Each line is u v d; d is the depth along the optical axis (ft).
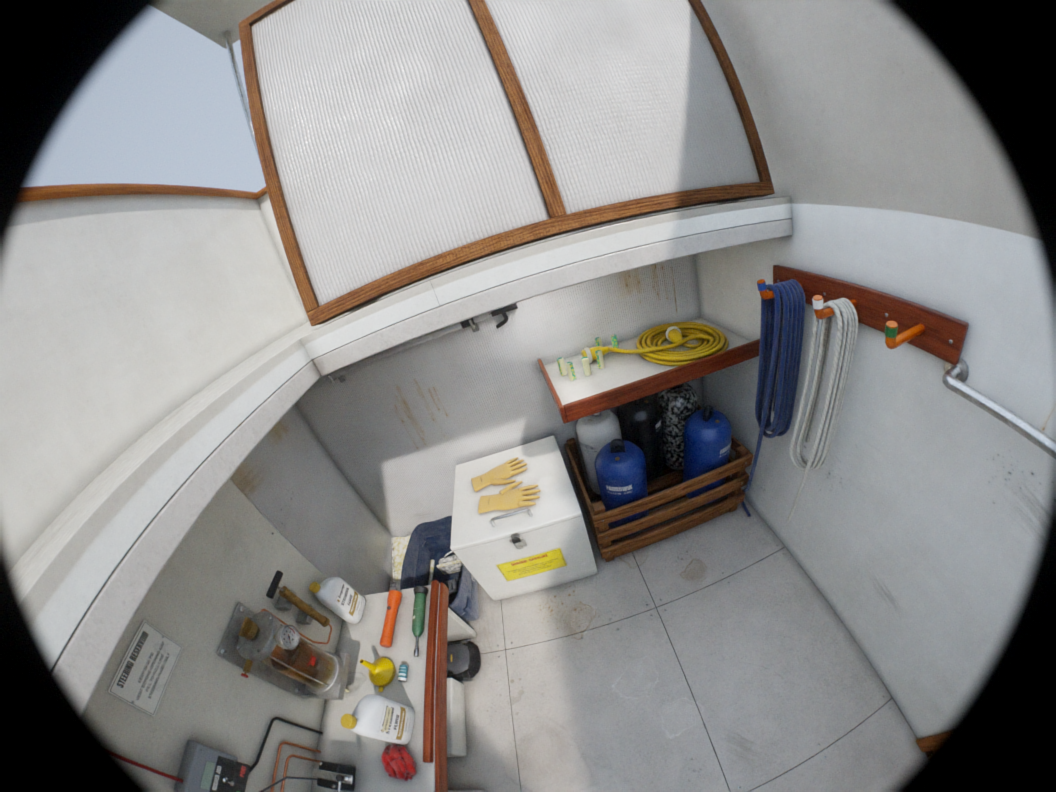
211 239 3.088
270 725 1.420
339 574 3.877
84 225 1.211
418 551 4.953
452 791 1.898
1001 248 0.511
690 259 3.900
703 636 2.966
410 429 4.641
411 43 1.518
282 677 1.822
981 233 0.606
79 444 1.202
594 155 1.928
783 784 1.242
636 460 3.616
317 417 4.352
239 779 0.838
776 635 2.582
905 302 1.283
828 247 1.848
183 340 2.557
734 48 1.579
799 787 1.134
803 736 1.542
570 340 4.288
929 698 0.851
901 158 0.910
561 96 1.761
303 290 2.050
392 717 1.725
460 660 3.411
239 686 1.422
